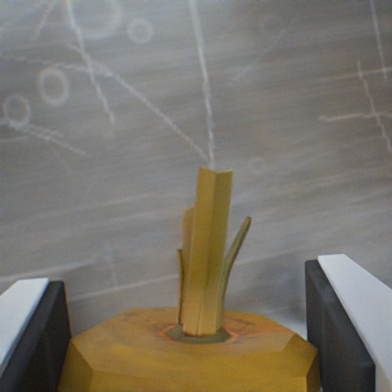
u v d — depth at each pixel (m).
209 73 0.103
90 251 0.100
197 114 0.103
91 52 0.099
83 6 0.099
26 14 0.097
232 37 0.104
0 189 0.097
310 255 0.108
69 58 0.099
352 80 0.108
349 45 0.108
